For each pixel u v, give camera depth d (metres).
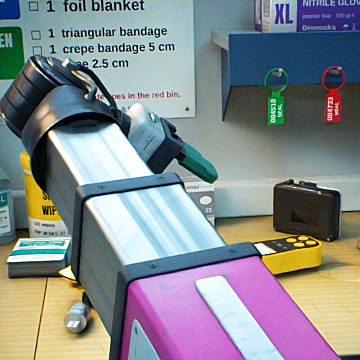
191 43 1.397
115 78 1.398
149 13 1.371
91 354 0.962
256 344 0.489
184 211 0.609
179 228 0.591
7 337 1.009
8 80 1.373
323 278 1.186
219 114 1.449
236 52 1.214
